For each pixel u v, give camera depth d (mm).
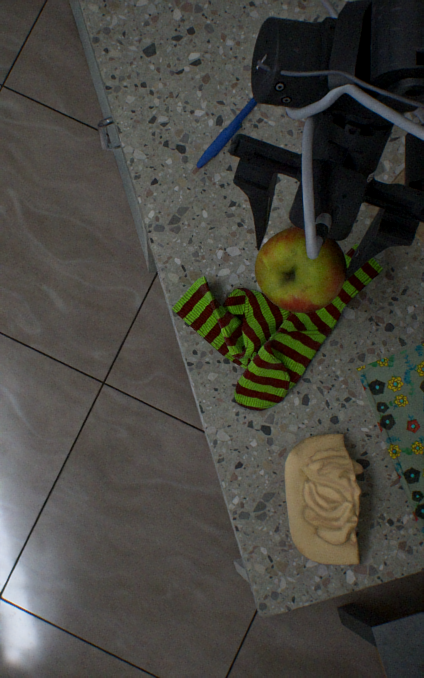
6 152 2181
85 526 2075
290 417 1201
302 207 865
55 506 2081
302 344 1190
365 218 1232
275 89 859
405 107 853
